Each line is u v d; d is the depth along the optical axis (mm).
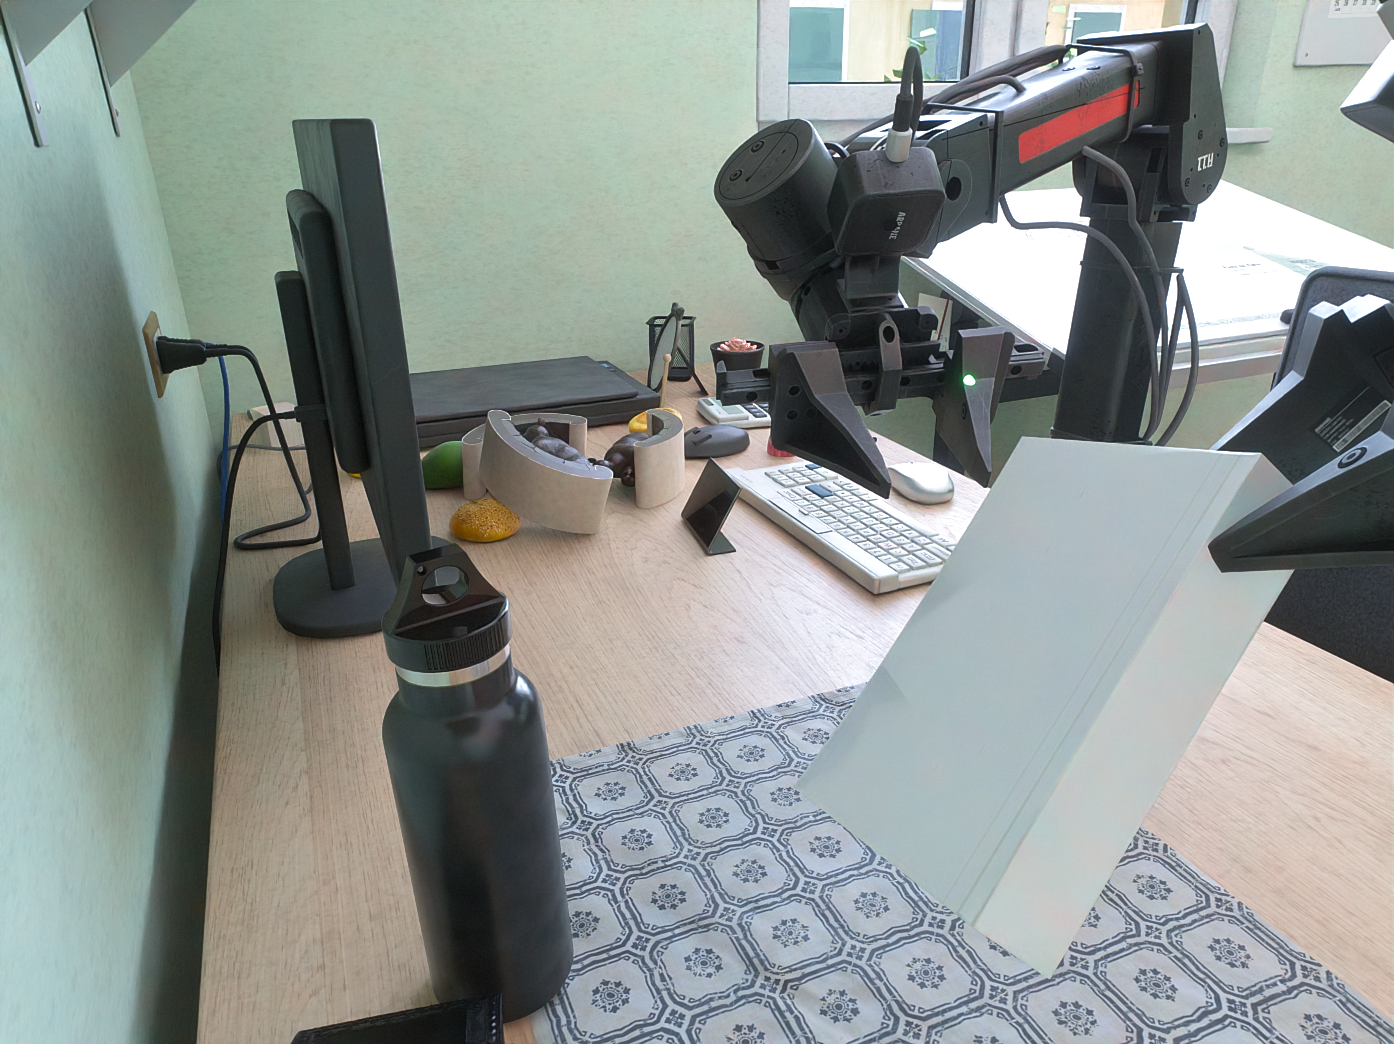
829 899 570
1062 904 306
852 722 394
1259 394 2485
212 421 1557
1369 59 2224
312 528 1105
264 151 1459
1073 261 1631
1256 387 2472
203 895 795
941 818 329
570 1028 493
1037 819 301
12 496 476
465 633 420
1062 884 306
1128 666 308
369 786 675
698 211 1749
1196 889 575
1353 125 2291
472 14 1504
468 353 1676
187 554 1040
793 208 509
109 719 586
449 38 1503
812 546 1021
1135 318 730
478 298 1651
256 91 1431
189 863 758
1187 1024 492
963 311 1573
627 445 1183
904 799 346
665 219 1730
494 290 1657
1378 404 358
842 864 596
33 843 422
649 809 646
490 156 1582
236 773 691
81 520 603
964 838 317
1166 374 753
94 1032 463
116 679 621
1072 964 526
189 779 819
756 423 1430
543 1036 489
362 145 586
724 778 675
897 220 470
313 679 805
